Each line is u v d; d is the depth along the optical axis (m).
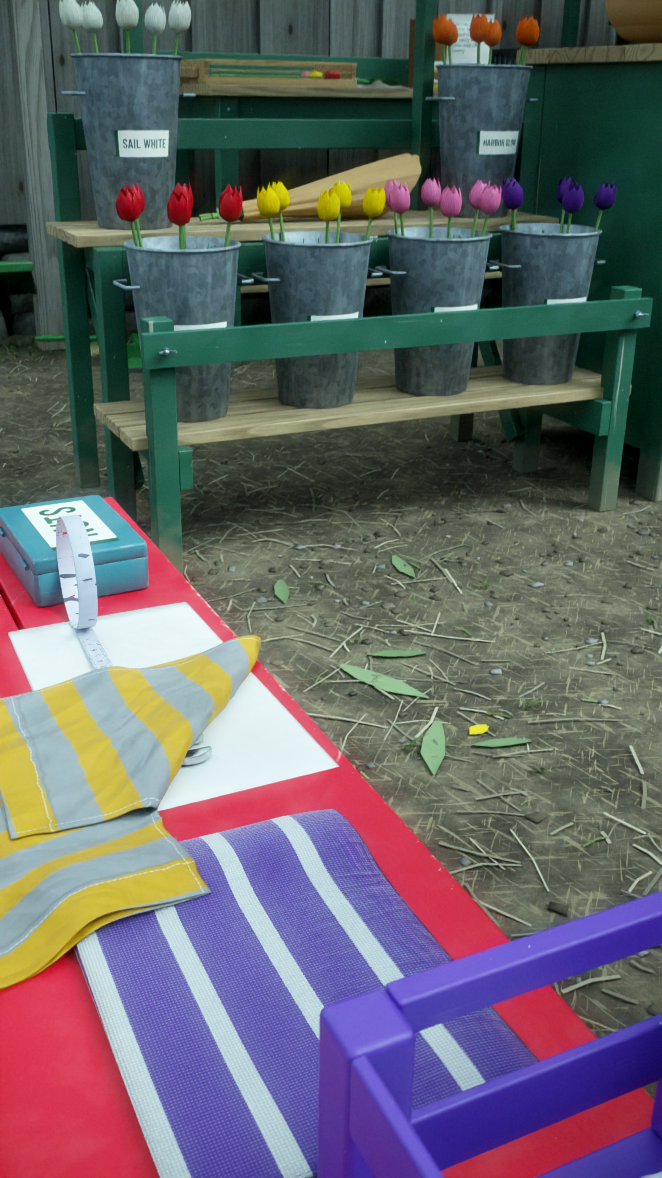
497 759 1.504
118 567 0.882
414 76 2.516
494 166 2.406
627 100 2.351
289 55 3.854
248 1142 0.419
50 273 3.713
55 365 3.609
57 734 0.681
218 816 0.621
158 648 0.805
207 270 1.917
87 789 0.633
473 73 2.321
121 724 0.693
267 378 3.488
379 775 1.464
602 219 2.480
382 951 0.516
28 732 0.686
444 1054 0.458
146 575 0.896
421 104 2.510
